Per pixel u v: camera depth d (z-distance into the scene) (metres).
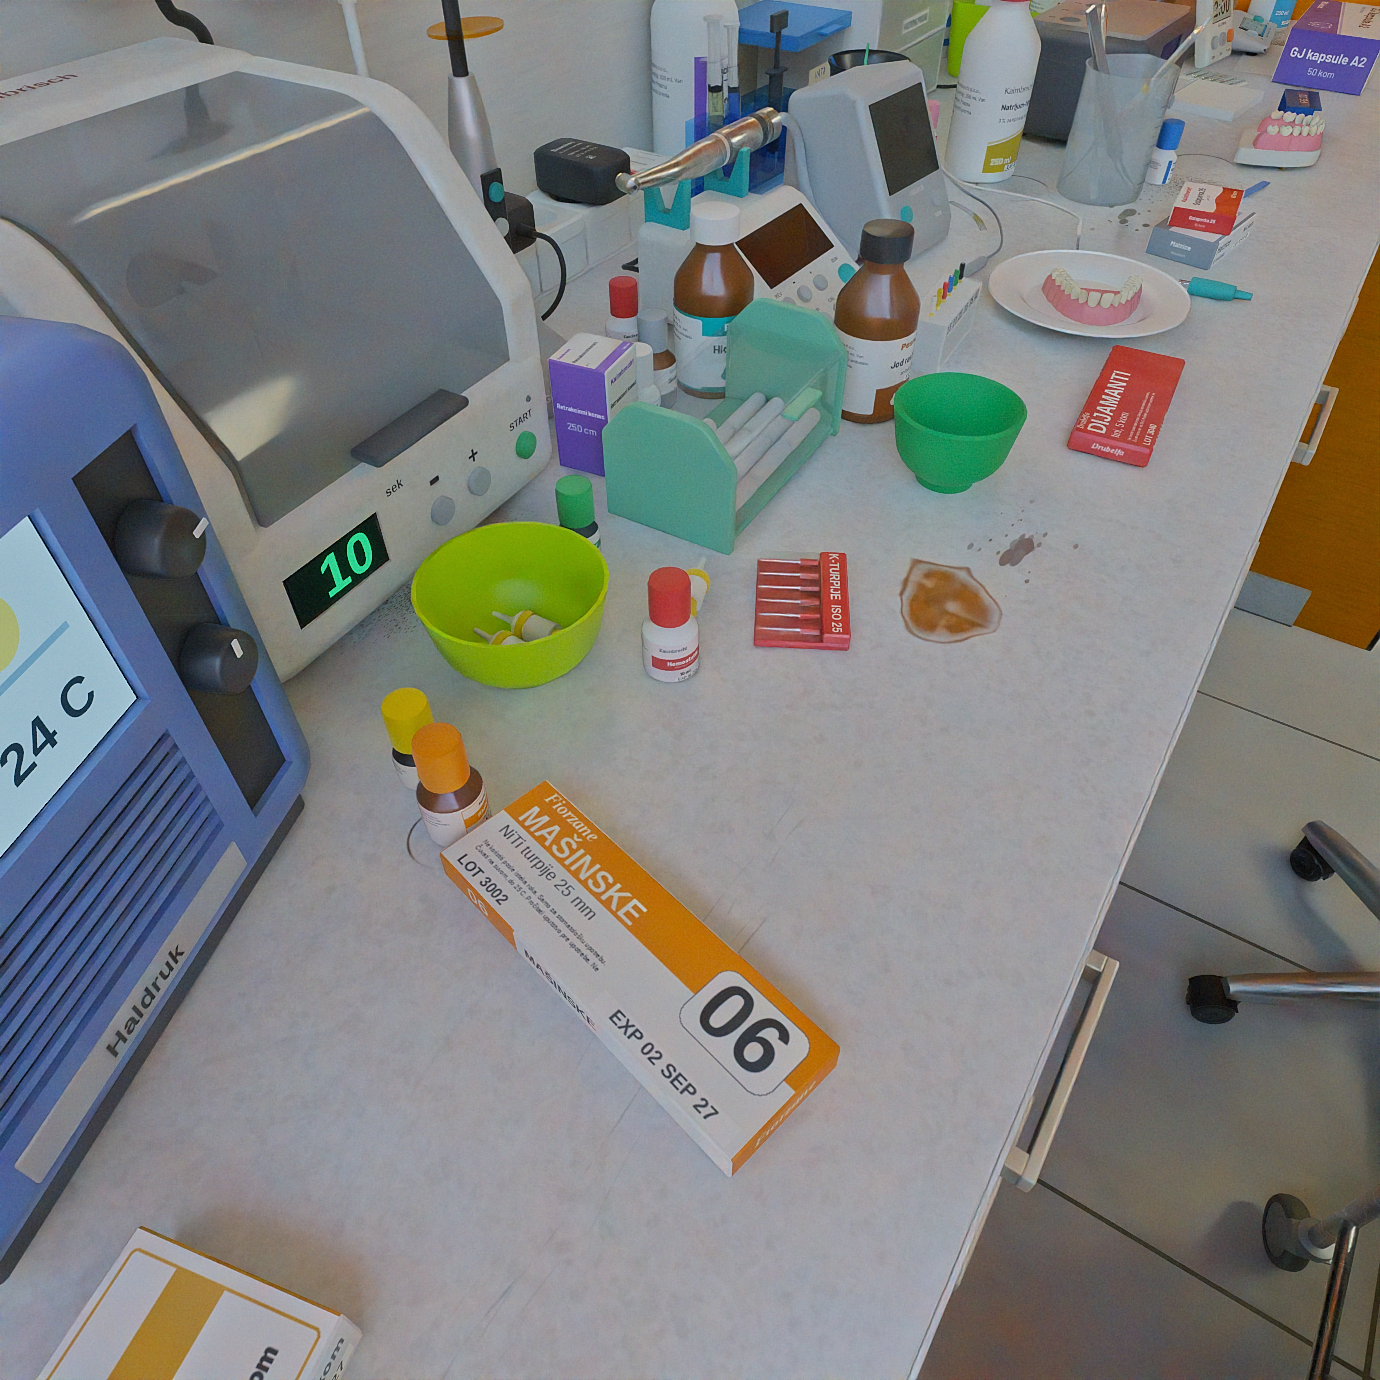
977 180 0.856
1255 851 1.427
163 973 0.300
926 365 0.626
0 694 0.231
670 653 0.422
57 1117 0.266
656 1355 0.263
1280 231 0.786
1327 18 1.051
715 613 0.470
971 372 0.630
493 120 0.732
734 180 0.656
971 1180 0.293
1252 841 1.439
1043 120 0.914
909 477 0.548
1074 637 0.458
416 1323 0.268
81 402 0.239
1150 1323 1.021
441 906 0.359
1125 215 0.808
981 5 1.021
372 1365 0.262
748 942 0.348
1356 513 1.590
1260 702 1.633
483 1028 0.326
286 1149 0.300
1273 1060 1.213
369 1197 0.290
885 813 0.387
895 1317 0.269
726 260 0.554
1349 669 1.686
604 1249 0.281
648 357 0.544
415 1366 0.261
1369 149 0.920
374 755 0.408
